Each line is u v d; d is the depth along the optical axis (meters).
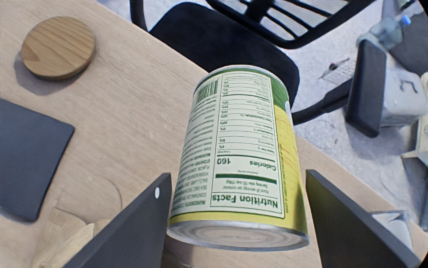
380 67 0.445
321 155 0.274
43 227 0.184
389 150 1.302
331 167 0.273
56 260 0.130
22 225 0.179
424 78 1.360
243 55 0.628
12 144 0.189
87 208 0.198
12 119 0.195
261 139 0.107
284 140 0.114
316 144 1.168
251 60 0.630
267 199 0.090
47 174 0.191
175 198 0.109
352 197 0.270
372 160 1.243
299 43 0.647
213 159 0.103
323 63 1.340
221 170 0.098
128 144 0.222
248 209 0.086
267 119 0.116
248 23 0.680
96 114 0.222
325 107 0.551
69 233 0.171
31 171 0.188
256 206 0.087
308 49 1.339
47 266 0.124
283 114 0.127
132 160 0.219
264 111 0.119
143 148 0.225
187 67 0.261
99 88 0.230
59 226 0.184
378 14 1.699
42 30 0.216
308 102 1.228
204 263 0.210
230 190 0.091
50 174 0.192
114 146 0.219
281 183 0.097
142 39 0.256
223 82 0.134
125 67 0.242
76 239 0.155
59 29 0.221
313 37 0.597
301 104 1.212
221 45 0.620
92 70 0.233
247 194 0.090
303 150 0.269
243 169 0.096
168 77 0.252
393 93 1.011
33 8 0.234
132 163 0.219
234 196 0.089
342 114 1.270
